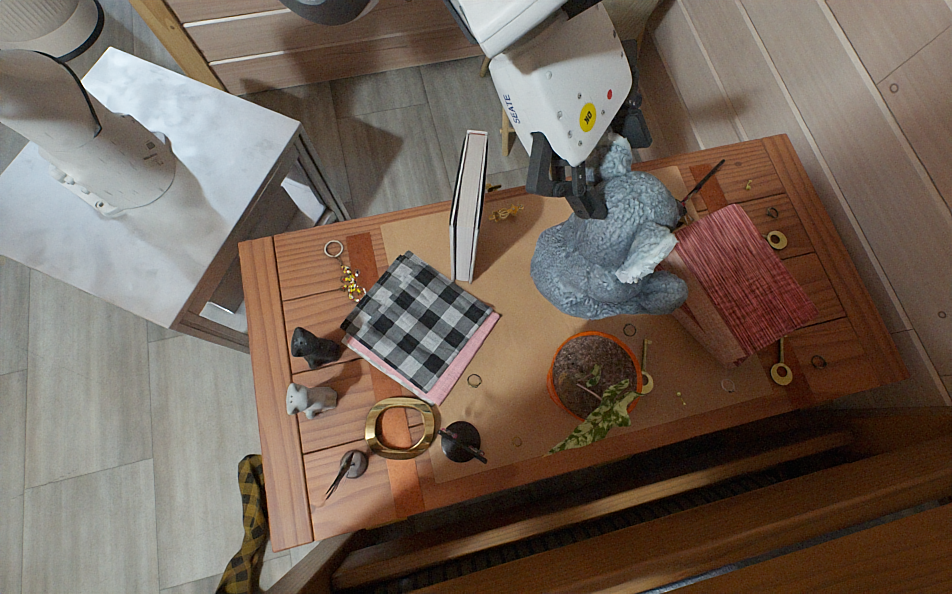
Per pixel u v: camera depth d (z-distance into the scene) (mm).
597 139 331
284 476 574
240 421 1064
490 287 658
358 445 589
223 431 1056
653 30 1123
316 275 653
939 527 340
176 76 825
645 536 475
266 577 975
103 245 726
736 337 553
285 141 795
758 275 576
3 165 1228
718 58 933
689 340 648
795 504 458
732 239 589
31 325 1108
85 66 1331
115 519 995
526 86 285
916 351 676
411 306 632
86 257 719
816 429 773
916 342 675
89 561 970
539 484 1052
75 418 1051
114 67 825
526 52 273
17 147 1246
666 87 1123
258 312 634
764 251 586
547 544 829
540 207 699
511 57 281
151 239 733
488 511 1031
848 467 531
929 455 502
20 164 761
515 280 662
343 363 619
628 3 878
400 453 578
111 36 1366
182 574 970
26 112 542
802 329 661
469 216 477
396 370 606
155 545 983
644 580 406
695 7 964
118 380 1079
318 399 548
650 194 366
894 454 536
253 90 1314
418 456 588
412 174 1273
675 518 507
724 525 450
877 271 708
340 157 1279
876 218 690
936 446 526
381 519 565
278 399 601
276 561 984
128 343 1105
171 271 719
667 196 378
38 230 729
